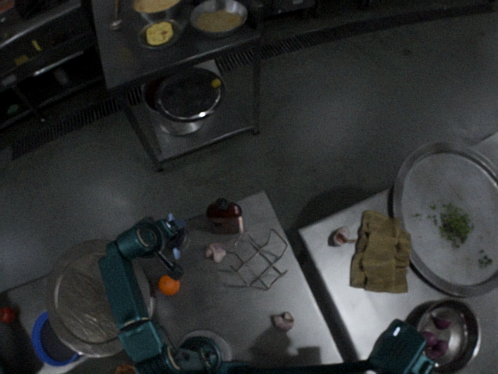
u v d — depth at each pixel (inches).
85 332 28.08
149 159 80.95
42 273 69.71
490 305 31.15
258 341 33.02
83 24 66.83
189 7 55.67
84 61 88.08
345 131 82.40
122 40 52.80
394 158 78.91
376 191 75.51
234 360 32.26
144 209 75.66
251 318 34.05
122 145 82.98
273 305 34.54
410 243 33.86
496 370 27.80
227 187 77.19
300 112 85.09
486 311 30.93
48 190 78.60
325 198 75.28
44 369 31.47
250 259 36.04
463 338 29.44
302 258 44.38
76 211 75.97
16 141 85.79
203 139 77.37
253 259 36.68
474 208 36.16
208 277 36.01
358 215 36.63
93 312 28.88
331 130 82.61
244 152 80.75
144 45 50.71
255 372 25.79
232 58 96.21
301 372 23.70
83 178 79.57
